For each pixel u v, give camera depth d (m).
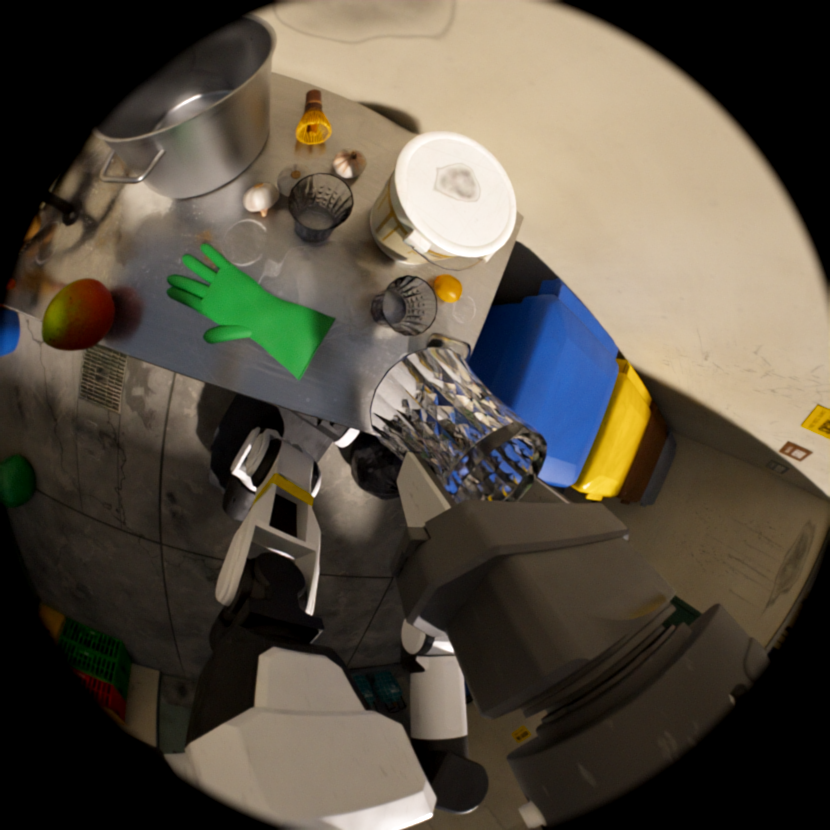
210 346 0.366
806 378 0.261
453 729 0.253
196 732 0.106
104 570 0.884
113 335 0.276
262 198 0.293
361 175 0.380
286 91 0.258
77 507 0.766
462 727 0.260
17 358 0.413
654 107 0.134
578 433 0.775
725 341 0.474
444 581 0.074
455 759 0.201
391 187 0.289
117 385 0.826
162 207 0.254
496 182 0.308
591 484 0.937
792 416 0.408
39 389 0.551
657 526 1.628
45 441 0.610
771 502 0.856
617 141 0.230
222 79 0.173
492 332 0.793
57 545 0.671
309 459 0.725
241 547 0.395
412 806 0.104
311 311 0.418
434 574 0.075
